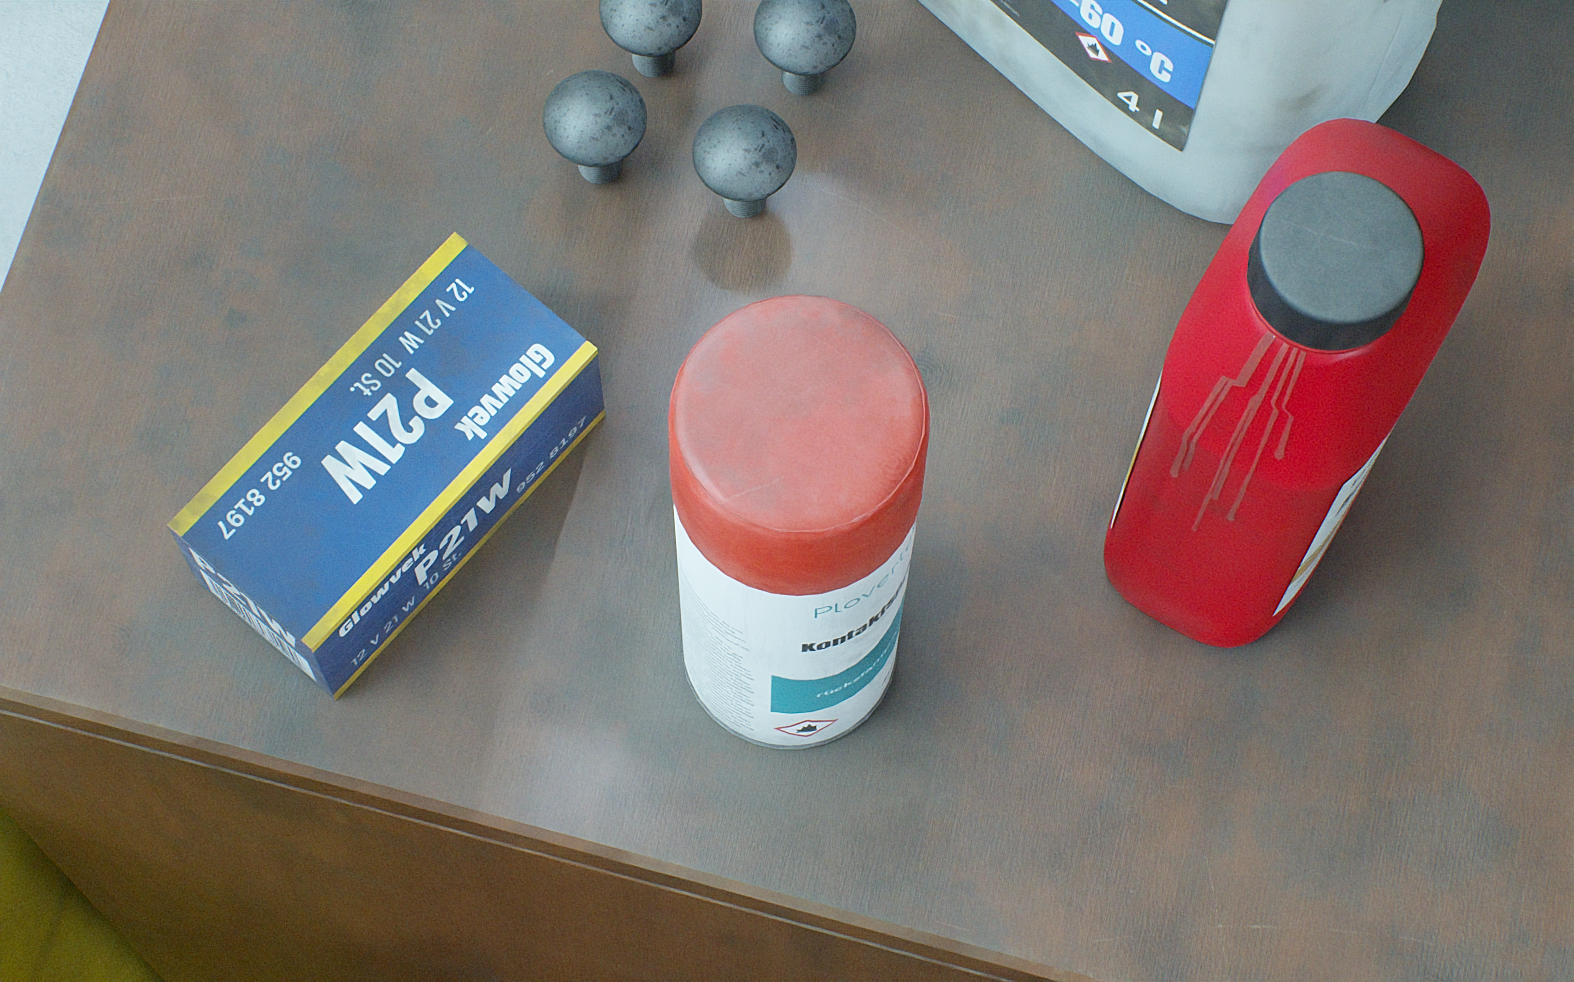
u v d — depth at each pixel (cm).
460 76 103.7
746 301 101.3
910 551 86.1
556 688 97.3
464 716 96.9
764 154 98.0
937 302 101.4
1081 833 96.0
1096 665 97.6
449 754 96.6
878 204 102.5
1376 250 76.4
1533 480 99.7
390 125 103.2
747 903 96.6
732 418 78.3
